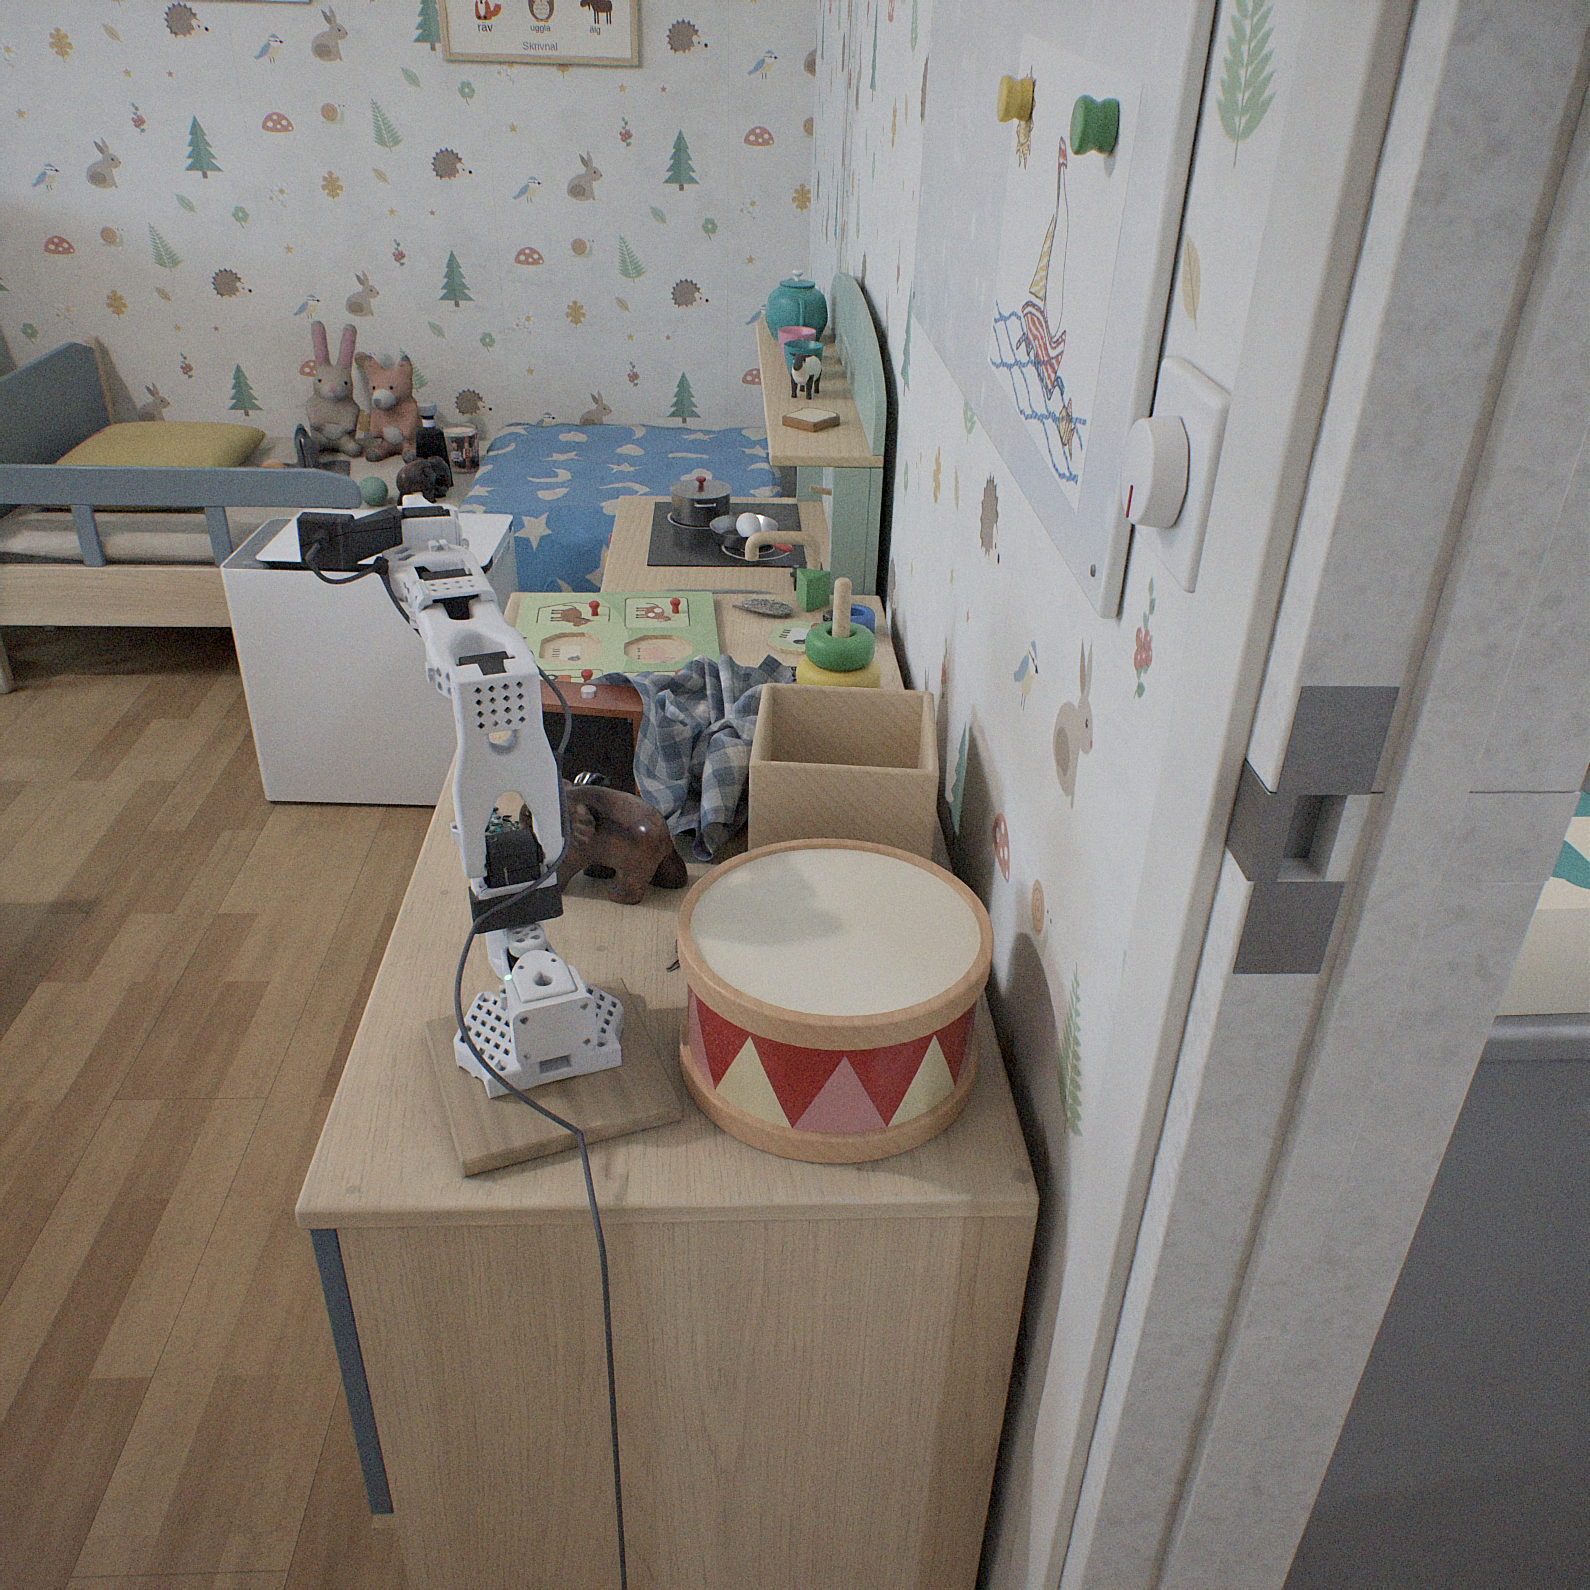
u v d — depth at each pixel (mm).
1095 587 703
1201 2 560
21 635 3014
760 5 2904
